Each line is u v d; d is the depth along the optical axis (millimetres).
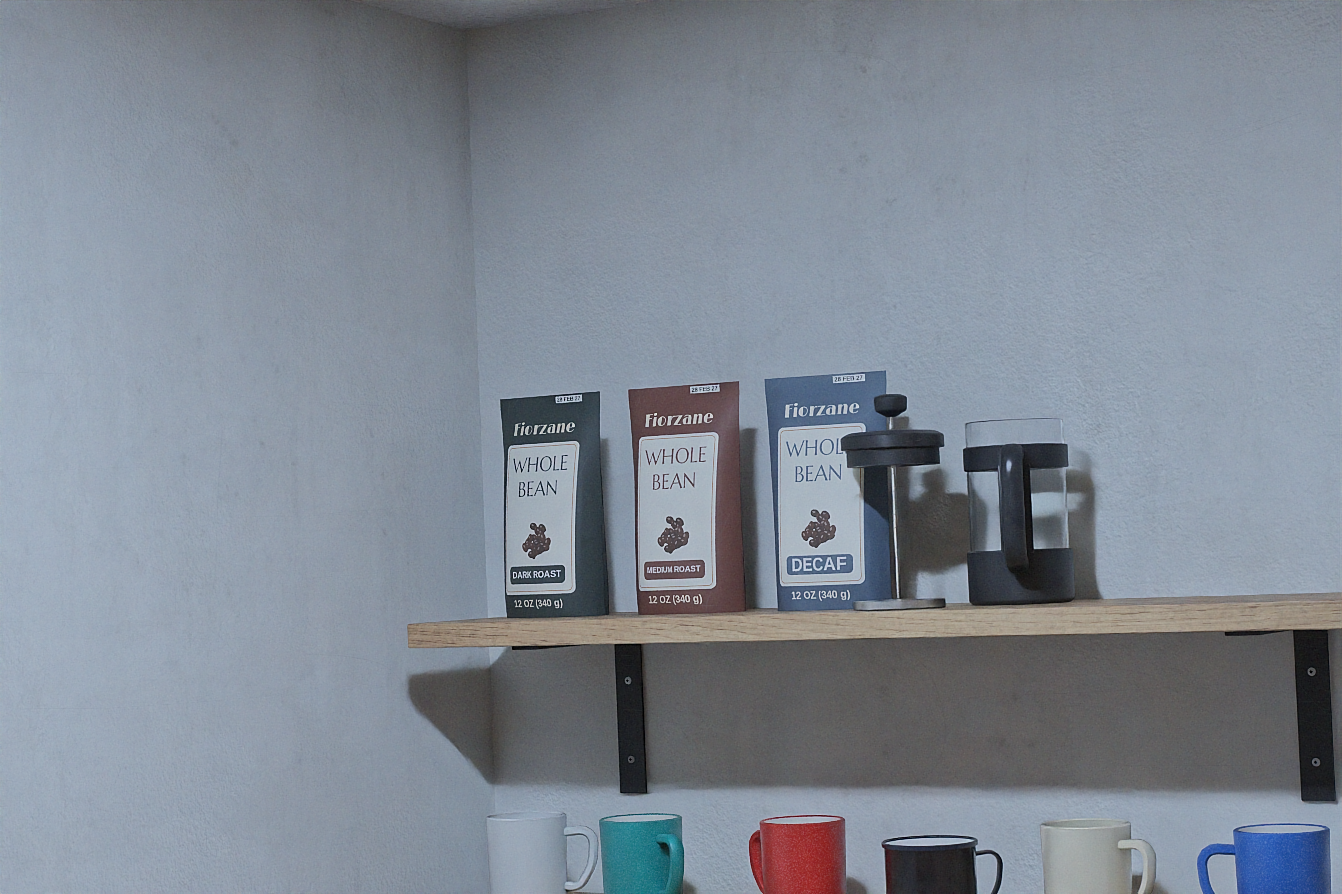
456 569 2937
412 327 2889
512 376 2973
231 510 2610
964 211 2707
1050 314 2660
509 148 2979
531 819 2762
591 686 2918
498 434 2981
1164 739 2597
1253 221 2560
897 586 2555
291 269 2712
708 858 2844
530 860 2760
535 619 2715
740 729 2826
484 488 2990
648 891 2685
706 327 2853
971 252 2703
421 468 2890
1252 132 2561
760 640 2546
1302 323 2535
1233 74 2571
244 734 2609
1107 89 2634
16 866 2332
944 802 2710
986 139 2696
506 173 2980
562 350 2941
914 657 2729
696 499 2698
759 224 2823
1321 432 2525
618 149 2909
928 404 2724
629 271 2900
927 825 2719
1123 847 2470
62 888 2380
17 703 2344
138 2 2531
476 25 2984
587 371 2925
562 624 2654
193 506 2561
